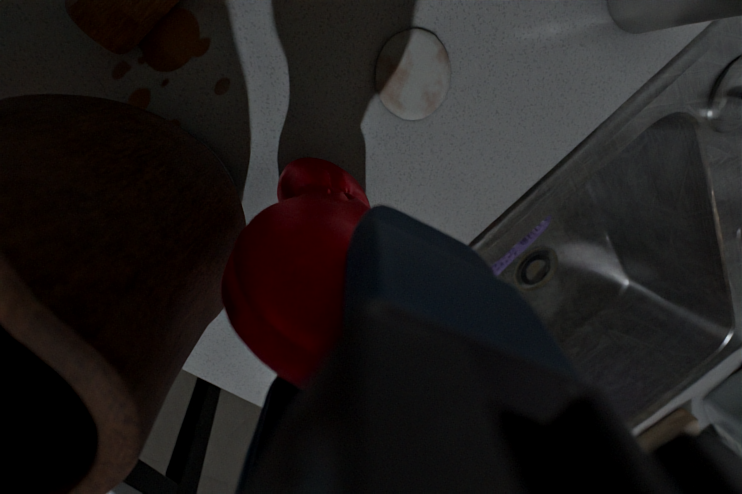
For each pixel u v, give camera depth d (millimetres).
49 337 60
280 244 75
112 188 91
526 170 272
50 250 64
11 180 63
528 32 225
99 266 75
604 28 235
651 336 565
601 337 618
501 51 226
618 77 255
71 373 65
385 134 232
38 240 61
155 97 191
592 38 237
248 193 228
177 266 105
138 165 107
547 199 287
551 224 519
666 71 259
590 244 559
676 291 528
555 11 222
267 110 208
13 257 55
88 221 77
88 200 81
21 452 102
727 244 380
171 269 102
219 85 196
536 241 527
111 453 79
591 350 617
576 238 545
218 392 599
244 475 77
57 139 90
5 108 97
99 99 130
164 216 106
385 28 204
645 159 373
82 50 173
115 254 82
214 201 140
